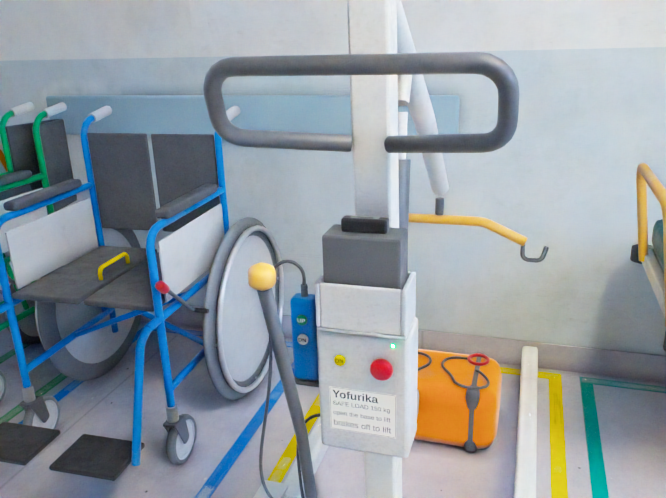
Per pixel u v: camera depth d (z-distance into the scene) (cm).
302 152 225.6
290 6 210.1
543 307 217.9
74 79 243.6
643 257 182.3
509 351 226.5
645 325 209.6
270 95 218.6
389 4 87.4
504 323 224.0
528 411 179.0
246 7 214.6
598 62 188.5
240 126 224.4
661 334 209.0
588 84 191.2
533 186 205.7
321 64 80.4
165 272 166.5
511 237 169.1
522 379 195.3
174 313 265.6
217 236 195.5
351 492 168.2
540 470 174.1
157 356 242.3
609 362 216.9
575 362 220.5
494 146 80.9
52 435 169.0
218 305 182.8
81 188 203.4
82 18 234.2
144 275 186.0
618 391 209.7
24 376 184.2
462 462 178.3
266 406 109.6
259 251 216.1
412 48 109.2
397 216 103.1
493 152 206.0
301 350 104.6
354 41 89.9
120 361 239.5
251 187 236.2
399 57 77.6
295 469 158.7
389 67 78.0
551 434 188.9
